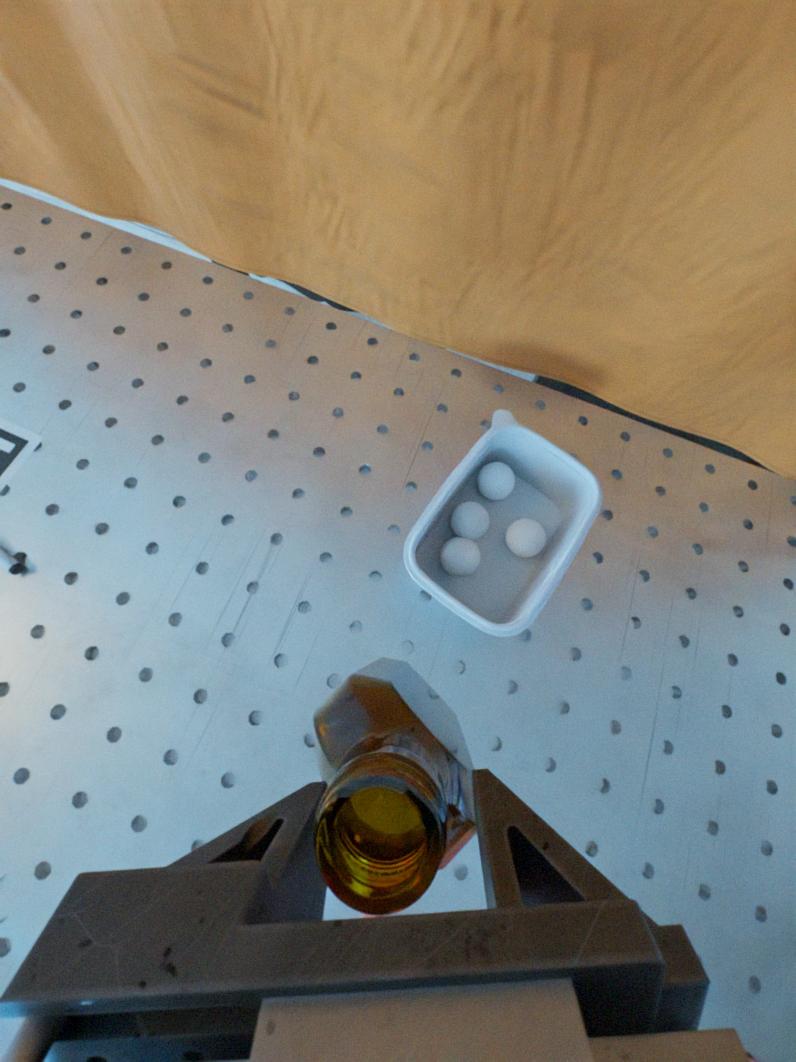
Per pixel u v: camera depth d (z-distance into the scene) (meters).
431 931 0.061
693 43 0.246
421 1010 0.055
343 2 0.280
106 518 0.423
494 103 0.296
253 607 0.412
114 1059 0.063
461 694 0.407
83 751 0.365
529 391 0.513
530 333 0.465
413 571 0.372
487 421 0.497
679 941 0.077
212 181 0.429
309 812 0.099
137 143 0.428
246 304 0.512
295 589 0.421
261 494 0.445
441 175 0.348
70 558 0.409
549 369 0.509
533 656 0.423
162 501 0.433
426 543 0.446
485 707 0.405
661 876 0.378
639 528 0.475
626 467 0.496
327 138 0.360
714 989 0.357
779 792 0.408
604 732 0.409
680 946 0.076
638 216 0.336
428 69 0.291
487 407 0.501
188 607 0.406
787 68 0.245
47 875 0.344
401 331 0.518
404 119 0.323
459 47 0.276
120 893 0.069
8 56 0.389
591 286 0.399
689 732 0.416
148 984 0.058
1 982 0.317
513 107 0.296
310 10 0.290
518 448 0.441
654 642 0.439
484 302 0.445
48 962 0.061
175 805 0.360
